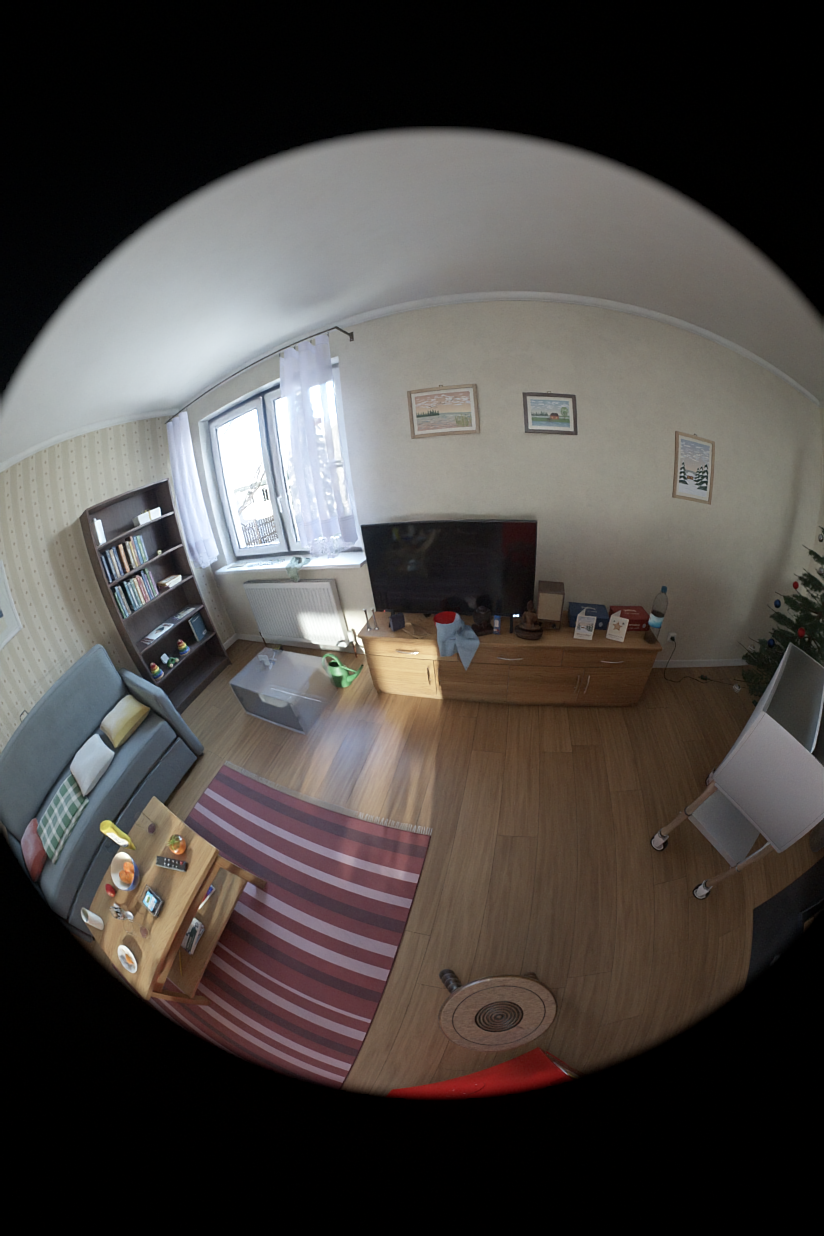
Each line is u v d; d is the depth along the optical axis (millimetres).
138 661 1529
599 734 1552
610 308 879
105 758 819
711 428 1063
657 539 1529
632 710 1654
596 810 1144
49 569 769
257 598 2359
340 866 1007
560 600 1567
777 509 1085
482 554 1572
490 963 580
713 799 709
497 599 1683
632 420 1233
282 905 779
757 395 764
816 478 759
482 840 1119
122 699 1211
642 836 942
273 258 432
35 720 483
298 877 928
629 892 718
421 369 1357
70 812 413
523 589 1618
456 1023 215
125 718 1073
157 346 611
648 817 1018
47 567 747
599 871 862
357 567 1928
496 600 1687
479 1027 194
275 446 1844
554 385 1258
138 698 1375
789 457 847
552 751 1514
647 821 1001
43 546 683
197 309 530
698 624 1701
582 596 1843
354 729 1785
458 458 1598
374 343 1299
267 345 1242
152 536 1721
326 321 1163
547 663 1611
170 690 1946
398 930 741
